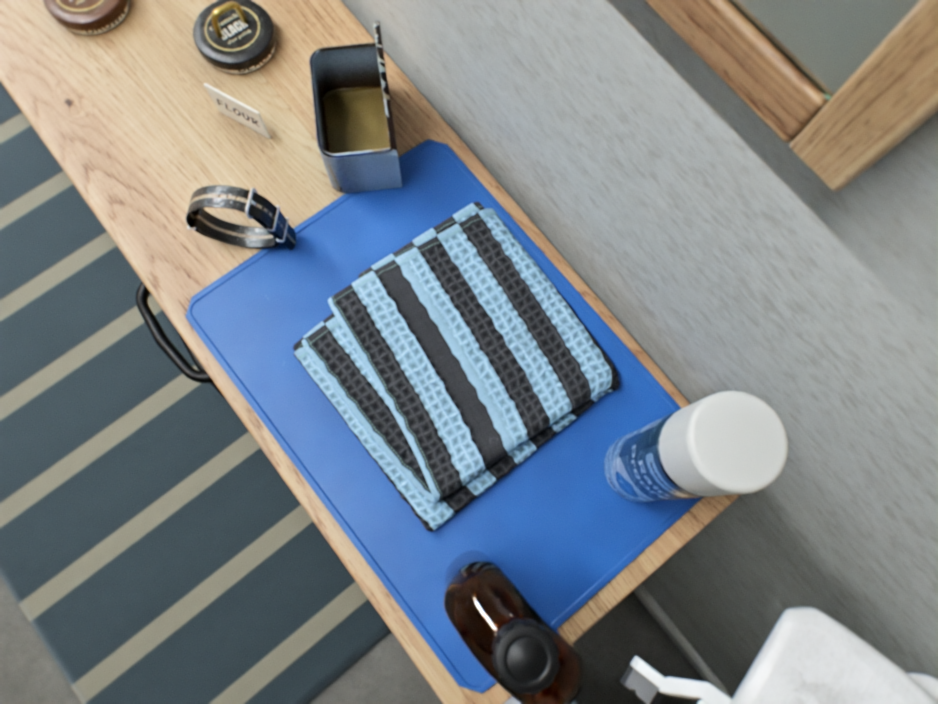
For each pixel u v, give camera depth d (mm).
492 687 500
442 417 530
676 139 388
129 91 617
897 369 356
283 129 614
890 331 343
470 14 496
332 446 539
